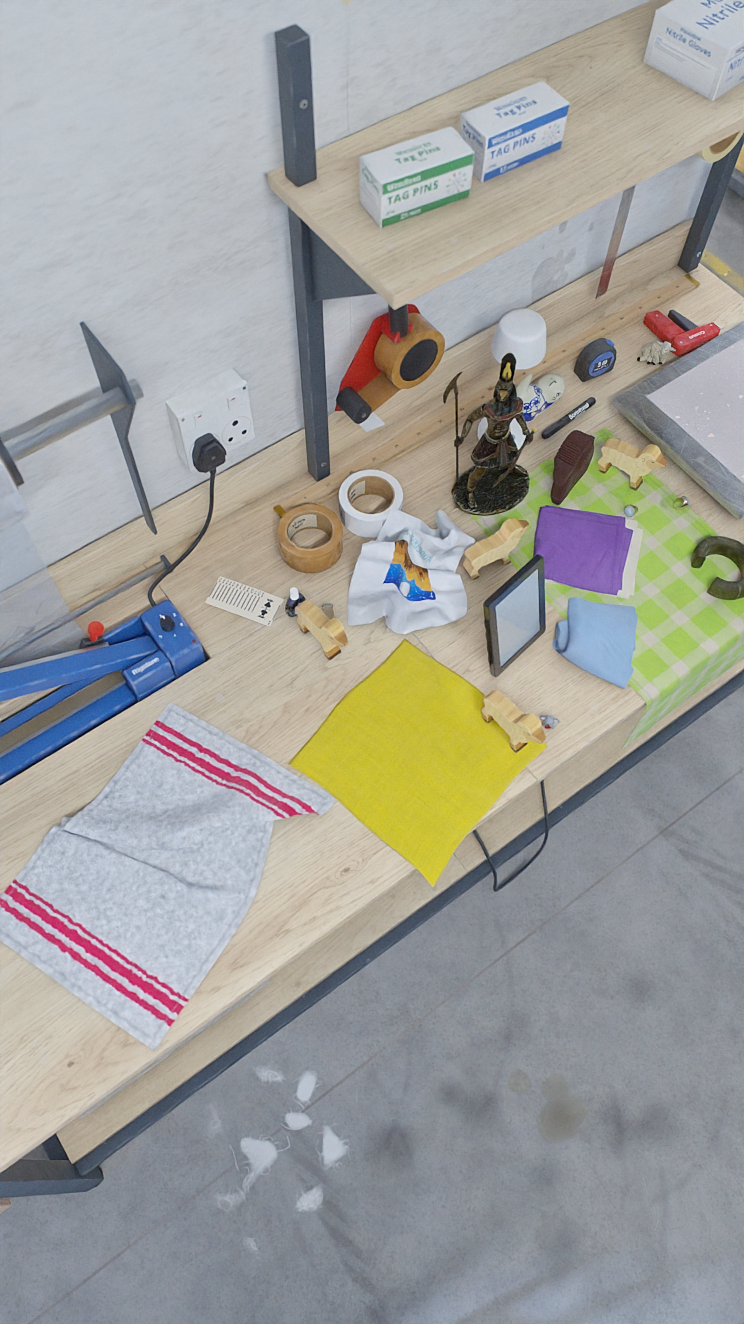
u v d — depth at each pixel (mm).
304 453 1649
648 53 1289
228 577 1592
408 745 1451
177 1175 1960
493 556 1556
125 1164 1969
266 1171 1964
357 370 1514
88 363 1270
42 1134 1204
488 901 2223
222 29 1043
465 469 1698
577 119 1244
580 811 2325
